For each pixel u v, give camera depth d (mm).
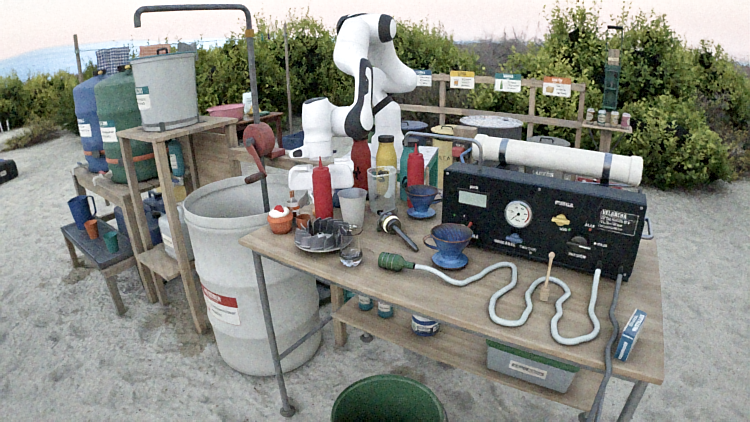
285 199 1749
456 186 961
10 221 3207
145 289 2022
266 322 1208
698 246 2304
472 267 909
